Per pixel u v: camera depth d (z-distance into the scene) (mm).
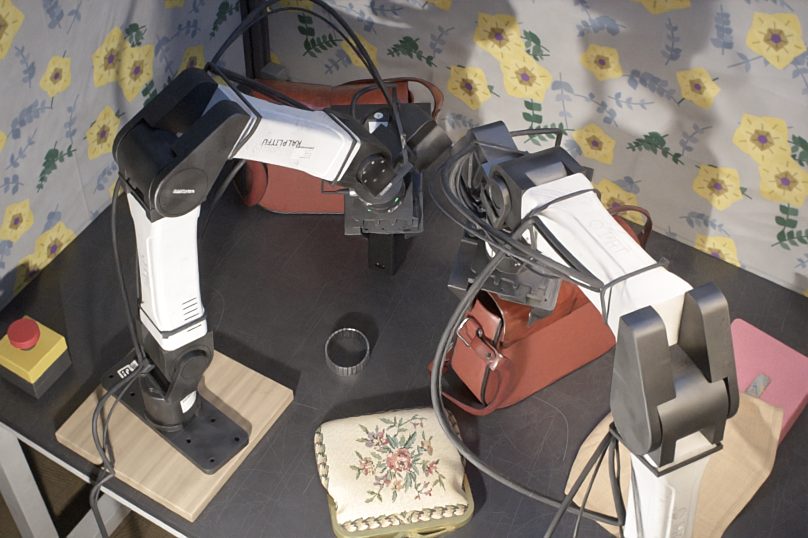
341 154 1274
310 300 1571
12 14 1341
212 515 1356
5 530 2172
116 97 1594
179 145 1123
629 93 1528
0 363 1450
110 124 1608
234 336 1530
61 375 1484
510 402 1454
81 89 1519
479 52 1621
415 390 1477
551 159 1100
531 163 1096
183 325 1292
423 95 1734
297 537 1339
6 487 1665
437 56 1667
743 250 1596
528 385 1452
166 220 1167
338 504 1351
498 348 1358
